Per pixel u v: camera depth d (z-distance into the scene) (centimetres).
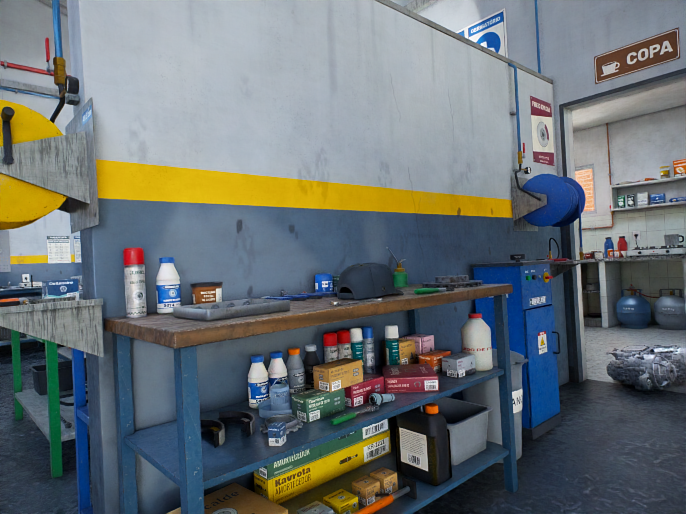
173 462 119.6
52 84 724.6
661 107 573.1
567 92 352.3
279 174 188.2
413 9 452.5
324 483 175.5
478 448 195.3
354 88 218.3
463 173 275.3
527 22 373.6
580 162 658.8
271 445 126.9
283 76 191.5
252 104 181.1
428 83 256.2
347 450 184.0
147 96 154.5
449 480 172.7
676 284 579.6
